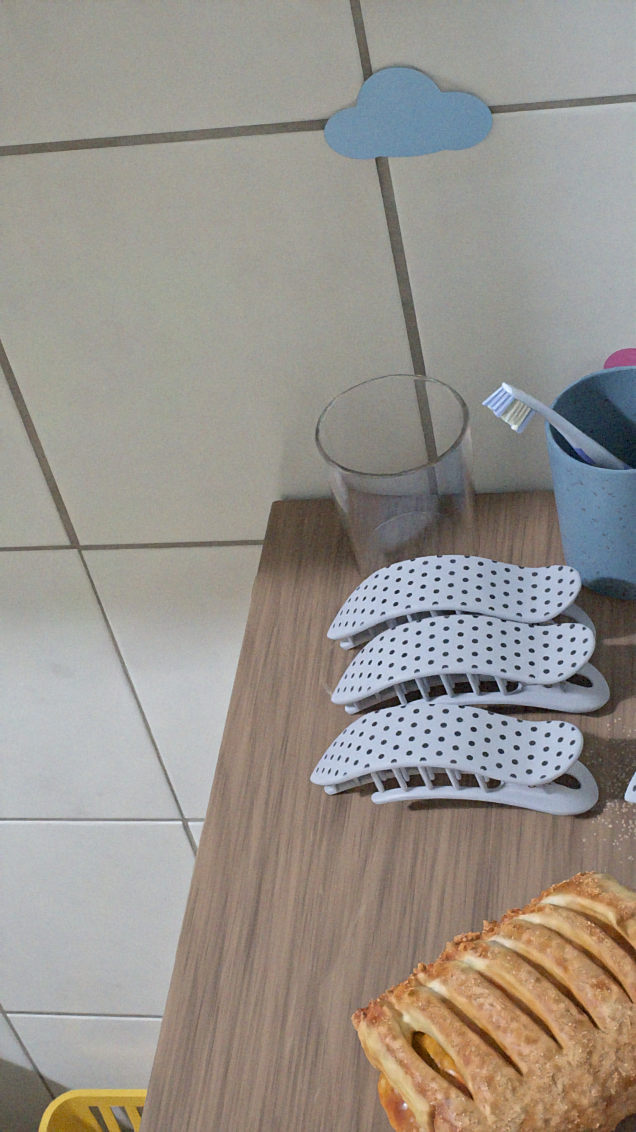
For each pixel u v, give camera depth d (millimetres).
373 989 716
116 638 1034
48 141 791
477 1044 640
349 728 772
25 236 831
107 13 740
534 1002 649
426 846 760
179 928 1257
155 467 929
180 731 1090
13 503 963
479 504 897
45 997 1355
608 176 765
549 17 715
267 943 740
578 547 825
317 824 778
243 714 829
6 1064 1444
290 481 923
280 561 894
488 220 790
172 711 1077
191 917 756
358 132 764
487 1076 631
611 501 787
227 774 806
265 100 761
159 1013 1349
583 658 766
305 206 797
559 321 825
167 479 934
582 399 826
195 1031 717
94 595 1010
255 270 827
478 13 718
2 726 1111
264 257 821
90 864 1212
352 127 763
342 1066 695
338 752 767
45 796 1160
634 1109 649
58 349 879
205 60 750
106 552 982
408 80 743
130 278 840
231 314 848
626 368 820
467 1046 640
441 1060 646
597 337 829
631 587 826
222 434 905
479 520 889
